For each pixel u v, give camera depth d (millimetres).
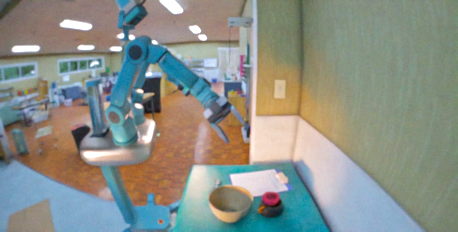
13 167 1142
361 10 422
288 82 1085
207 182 949
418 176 223
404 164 283
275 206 737
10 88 2811
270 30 997
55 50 4978
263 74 1068
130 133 734
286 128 1157
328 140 739
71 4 1938
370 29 405
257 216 692
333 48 675
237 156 2678
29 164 1414
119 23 697
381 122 403
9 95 2782
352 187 510
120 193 906
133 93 994
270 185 911
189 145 3007
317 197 779
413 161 251
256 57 1052
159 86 4738
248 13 3525
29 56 3682
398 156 312
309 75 966
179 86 950
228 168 1101
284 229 598
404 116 301
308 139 972
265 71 1064
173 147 2901
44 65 4833
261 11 962
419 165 227
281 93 1097
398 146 318
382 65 382
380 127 407
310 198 777
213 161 2524
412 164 253
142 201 1557
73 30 3508
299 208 715
